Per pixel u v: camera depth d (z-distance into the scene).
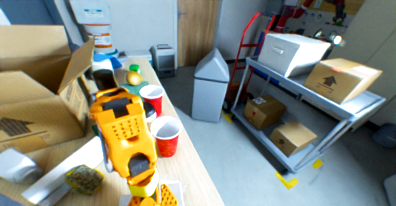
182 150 0.436
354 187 1.325
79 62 0.399
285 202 1.160
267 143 1.421
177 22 2.533
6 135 0.333
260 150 1.548
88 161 0.346
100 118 0.158
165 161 0.402
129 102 0.191
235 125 1.818
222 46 3.193
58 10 1.364
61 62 0.529
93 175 0.317
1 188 0.312
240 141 1.618
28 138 0.359
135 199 0.292
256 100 1.643
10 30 0.462
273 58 1.208
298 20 2.581
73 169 0.302
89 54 0.397
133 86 0.685
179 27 2.599
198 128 1.709
